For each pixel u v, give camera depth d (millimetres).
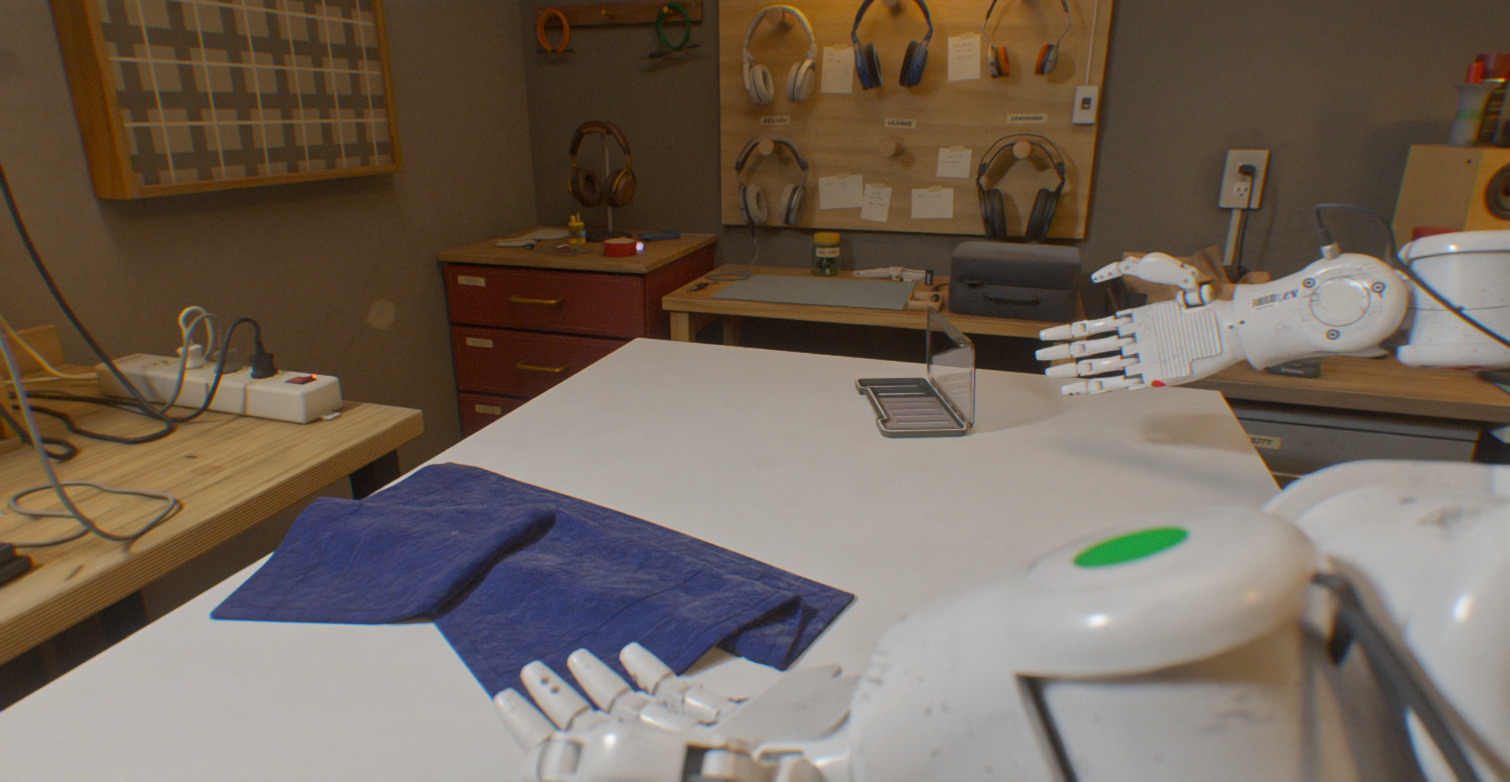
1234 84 1654
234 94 1300
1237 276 1725
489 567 643
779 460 864
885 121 1859
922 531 719
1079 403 1021
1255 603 170
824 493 790
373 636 582
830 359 1203
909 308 1617
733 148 1990
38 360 1032
